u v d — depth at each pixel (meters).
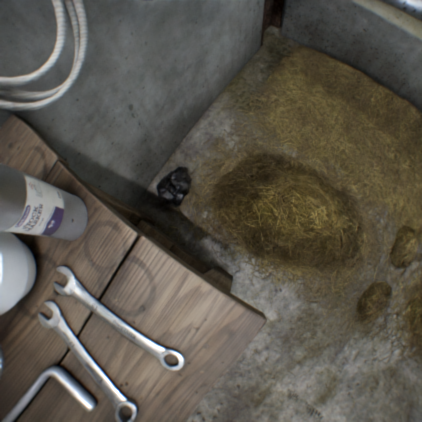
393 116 1.245
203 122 1.318
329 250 1.073
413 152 1.273
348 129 1.303
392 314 1.062
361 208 1.205
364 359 1.013
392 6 0.939
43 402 0.277
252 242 1.139
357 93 1.310
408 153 1.271
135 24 0.554
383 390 0.972
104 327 0.304
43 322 0.294
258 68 1.400
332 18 1.113
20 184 0.203
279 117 1.319
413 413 0.950
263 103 1.337
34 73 0.338
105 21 0.466
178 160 1.270
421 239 1.156
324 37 1.277
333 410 0.955
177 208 1.211
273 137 1.296
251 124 1.313
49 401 0.277
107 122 0.714
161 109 0.951
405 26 0.906
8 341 0.295
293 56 1.413
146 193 1.233
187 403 0.277
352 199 1.198
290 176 1.083
